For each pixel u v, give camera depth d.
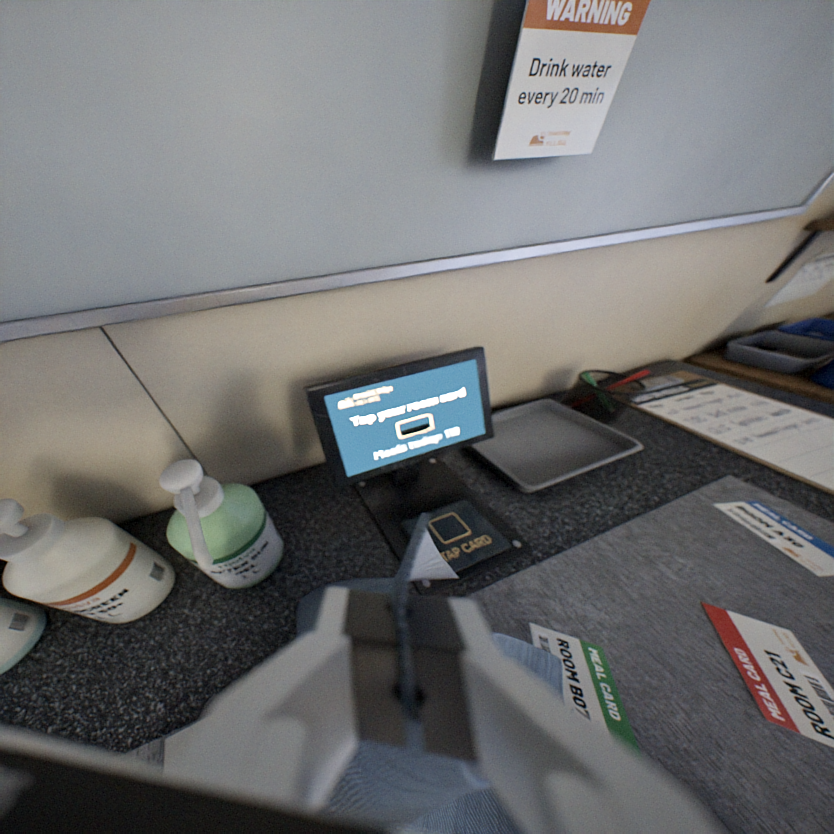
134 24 0.153
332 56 0.184
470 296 0.362
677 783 0.197
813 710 0.218
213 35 0.163
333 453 0.321
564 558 0.324
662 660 0.248
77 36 0.150
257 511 0.274
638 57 0.241
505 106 0.209
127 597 0.278
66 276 0.211
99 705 0.255
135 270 0.222
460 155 0.244
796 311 0.751
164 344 0.277
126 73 0.162
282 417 0.391
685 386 0.571
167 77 0.168
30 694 0.265
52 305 0.219
